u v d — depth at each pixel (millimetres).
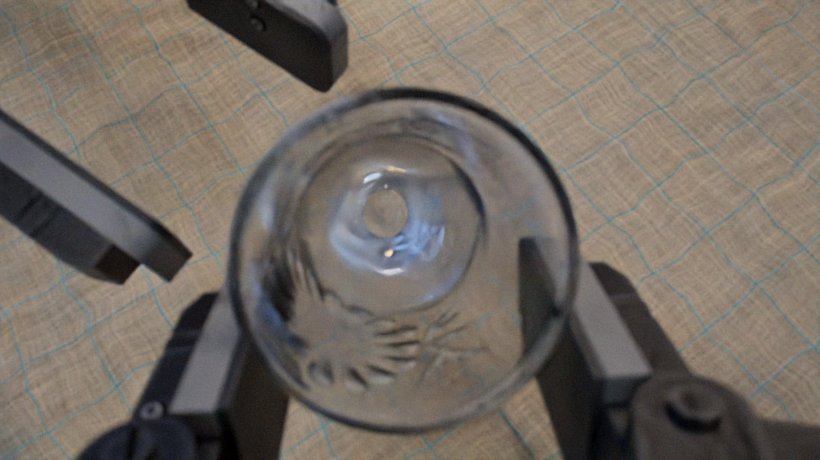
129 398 219
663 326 225
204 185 254
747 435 57
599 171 251
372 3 290
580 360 72
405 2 290
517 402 216
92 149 263
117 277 105
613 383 68
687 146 254
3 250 246
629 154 254
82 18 293
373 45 280
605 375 68
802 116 258
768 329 223
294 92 271
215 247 242
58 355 224
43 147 96
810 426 64
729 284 230
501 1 288
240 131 264
